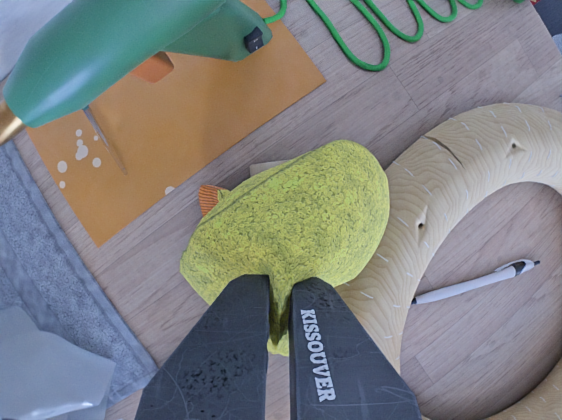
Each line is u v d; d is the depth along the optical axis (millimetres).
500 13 272
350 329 116
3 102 121
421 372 286
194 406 86
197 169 257
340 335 113
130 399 265
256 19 213
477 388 294
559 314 298
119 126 250
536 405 268
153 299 262
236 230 147
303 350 107
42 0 203
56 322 252
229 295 129
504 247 285
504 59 274
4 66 231
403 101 268
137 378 259
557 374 280
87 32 112
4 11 186
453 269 281
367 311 214
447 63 270
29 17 207
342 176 161
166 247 260
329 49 261
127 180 253
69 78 117
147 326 263
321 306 126
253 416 84
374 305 214
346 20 261
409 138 271
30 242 246
